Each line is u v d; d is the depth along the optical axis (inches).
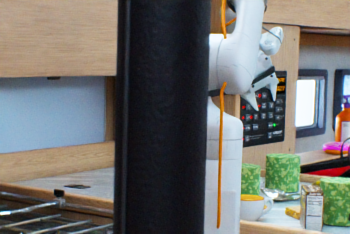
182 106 13.51
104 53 83.43
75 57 80.04
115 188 14.07
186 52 13.45
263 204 62.88
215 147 50.58
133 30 13.49
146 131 13.50
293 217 65.04
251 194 69.11
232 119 51.37
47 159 82.22
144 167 13.56
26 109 85.07
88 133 93.02
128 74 13.58
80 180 80.66
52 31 77.27
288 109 98.50
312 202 59.91
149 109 13.46
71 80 90.18
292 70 98.61
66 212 68.70
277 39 69.70
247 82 50.61
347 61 149.19
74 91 90.68
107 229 64.99
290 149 99.62
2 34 72.35
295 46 98.79
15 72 73.90
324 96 139.41
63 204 67.08
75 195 68.05
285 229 57.35
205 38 13.75
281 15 94.03
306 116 141.23
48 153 82.28
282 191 74.33
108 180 81.12
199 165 13.86
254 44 51.28
